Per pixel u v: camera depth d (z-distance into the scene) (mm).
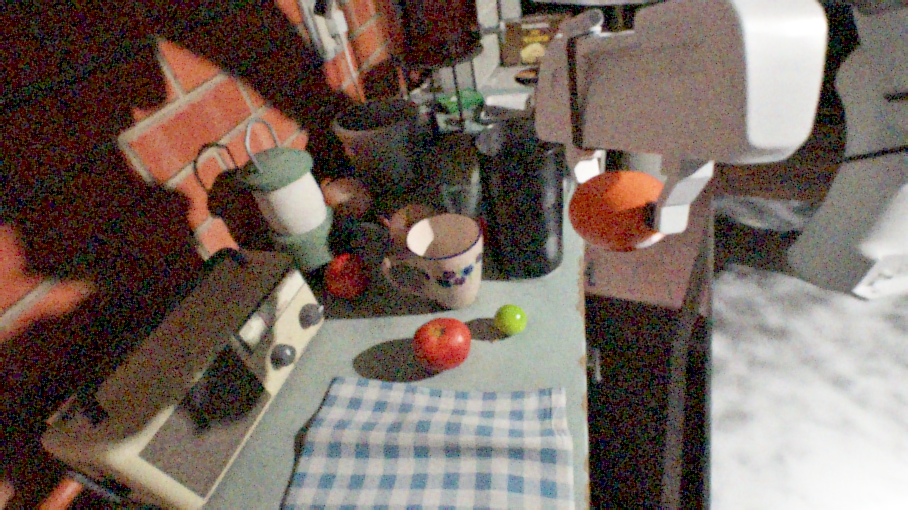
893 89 590
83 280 426
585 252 1861
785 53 180
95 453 340
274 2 696
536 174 487
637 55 242
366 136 712
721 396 645
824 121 2410
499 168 488
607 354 1470
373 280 643
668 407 1169
